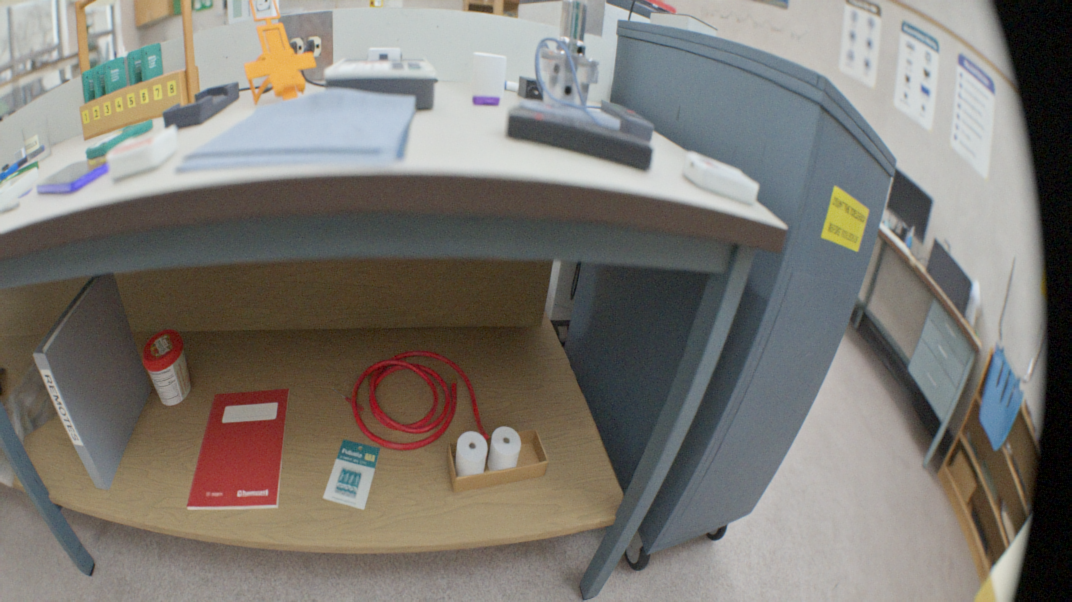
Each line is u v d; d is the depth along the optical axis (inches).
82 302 22.33
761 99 15.34
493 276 39.98
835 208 13.69
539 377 37.47
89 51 137.27
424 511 27.02
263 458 28.80
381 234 13.93
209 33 25.08
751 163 17.04
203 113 18.08
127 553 29.72
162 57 25.08
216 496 25.83
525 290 41.05
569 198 12.11
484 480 28.11
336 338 40.30
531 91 24.25
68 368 20.45
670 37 22.92
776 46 91.30
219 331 40.13
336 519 26.10
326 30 26.57
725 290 15.93
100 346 24.75
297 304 39.62
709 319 17.24
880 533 26.58
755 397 20.19
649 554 30.45
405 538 25.46
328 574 32.40
